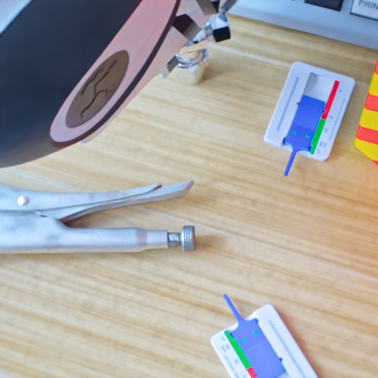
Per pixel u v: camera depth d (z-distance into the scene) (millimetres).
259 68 581
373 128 512
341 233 537
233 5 539
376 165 551
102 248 532
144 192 539
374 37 554
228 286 531
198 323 525
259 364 508
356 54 580
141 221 550
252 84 578
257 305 526
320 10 560
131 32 281
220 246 540
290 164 550
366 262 530
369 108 496
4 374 523
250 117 569
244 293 529
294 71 573
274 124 561
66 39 258
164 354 520
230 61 585
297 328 519
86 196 541
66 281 540
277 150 560
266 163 557
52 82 261
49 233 534
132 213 552
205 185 555
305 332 518
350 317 519
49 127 274
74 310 533
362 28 555
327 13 559
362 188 546
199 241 543
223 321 524
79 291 537
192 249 529
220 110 573
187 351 519
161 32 309
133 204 549
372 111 496
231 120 570
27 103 262
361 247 533
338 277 528
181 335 523
